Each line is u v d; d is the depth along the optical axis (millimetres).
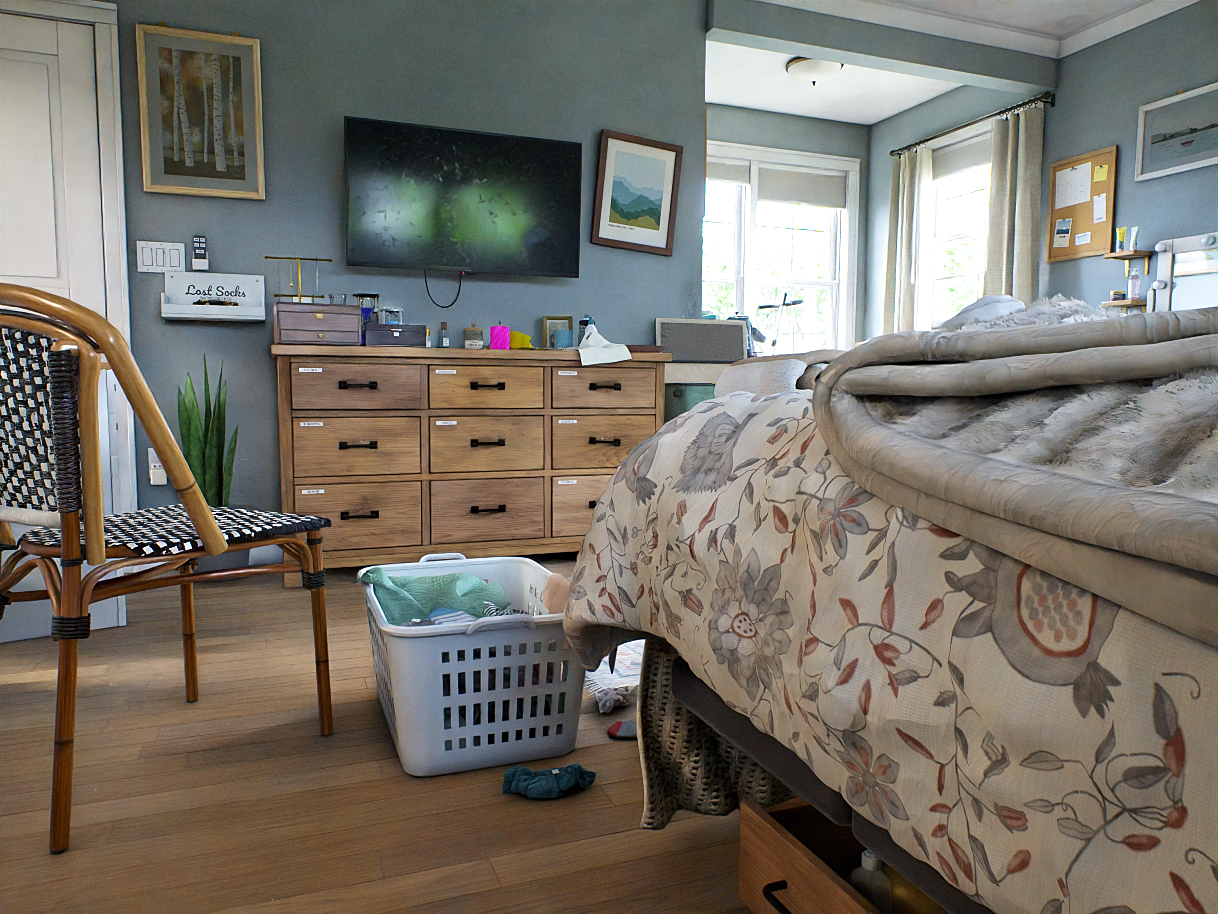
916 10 4256
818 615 722
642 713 1350
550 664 1661
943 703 607
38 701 1956
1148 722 461
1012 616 560
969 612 587
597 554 1157
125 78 3165
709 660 910
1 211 3064
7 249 3080
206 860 1307
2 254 3076
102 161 3149
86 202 3154
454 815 1448
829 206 6108
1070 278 4648
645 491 1100
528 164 3539
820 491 749
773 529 820
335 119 3438
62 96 3100
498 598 1915
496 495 3300
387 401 3089
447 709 1657
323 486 3066
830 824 1193
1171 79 4102
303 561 1724
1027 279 4809
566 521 3413
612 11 3818
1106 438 531
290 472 3025
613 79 3846
